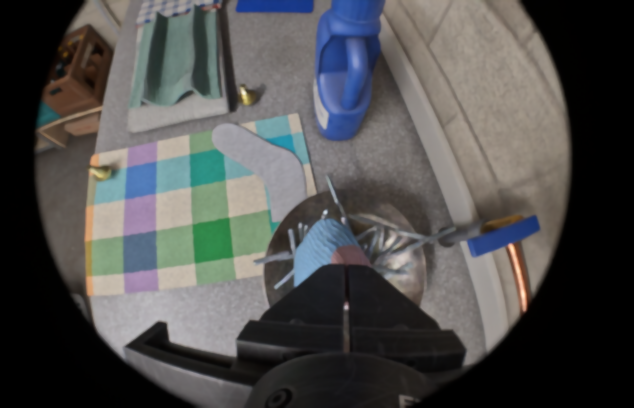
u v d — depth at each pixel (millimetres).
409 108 435
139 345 66
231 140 413
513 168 251
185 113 418
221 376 58
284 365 53
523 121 227
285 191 378
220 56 465
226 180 389
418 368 58
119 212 369
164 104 418
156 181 390
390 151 410
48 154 1400
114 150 416
